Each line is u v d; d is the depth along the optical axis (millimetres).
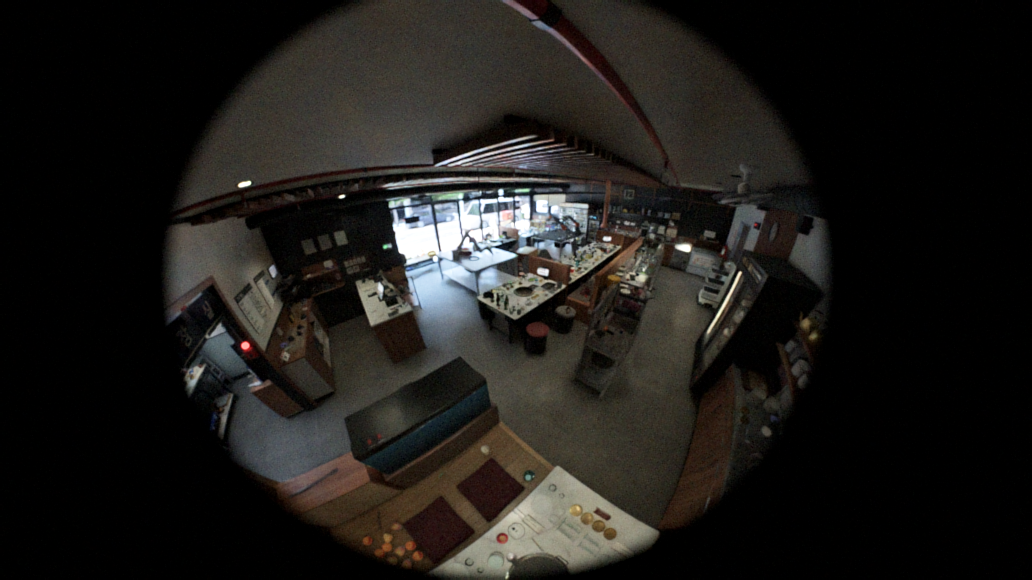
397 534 709
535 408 2092
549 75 368
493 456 1398
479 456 1400
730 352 1421
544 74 365
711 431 1068
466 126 769
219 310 1007
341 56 201
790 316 903
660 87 334
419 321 3862
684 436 1389
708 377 1646
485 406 1454
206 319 810
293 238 2744
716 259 4315
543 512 771
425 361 2875
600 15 151
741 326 1305
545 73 360
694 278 4768
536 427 1863
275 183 783
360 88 330
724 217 4134
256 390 1360
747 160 723
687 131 598
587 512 716
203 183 420
